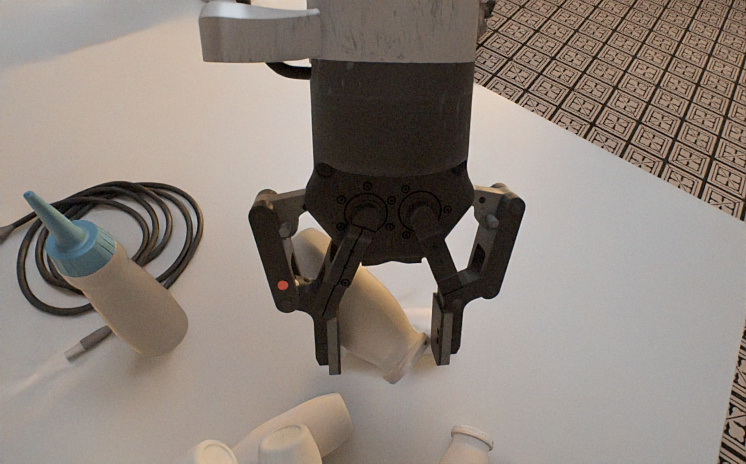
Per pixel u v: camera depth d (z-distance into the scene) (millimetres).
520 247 514
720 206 1581
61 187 499
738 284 514
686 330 472
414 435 386
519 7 2257
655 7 2410
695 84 2015
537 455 387
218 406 384
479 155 594
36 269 440
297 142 574
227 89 620
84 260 280
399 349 254
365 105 173
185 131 566
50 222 259
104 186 495
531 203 554
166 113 582
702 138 1794
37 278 434
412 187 213
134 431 367
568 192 571
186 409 380
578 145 625
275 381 401
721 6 2497
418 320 401
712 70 2099
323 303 225
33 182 499
